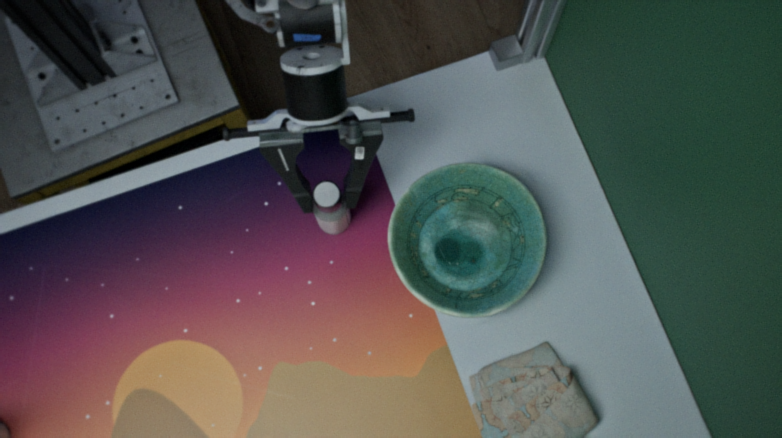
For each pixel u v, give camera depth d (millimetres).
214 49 1231
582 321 837
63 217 860
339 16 663
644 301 843
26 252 850
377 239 856
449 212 840
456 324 836
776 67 495
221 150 880
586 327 836
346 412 813
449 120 890
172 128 1199
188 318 834
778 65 493
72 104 1197
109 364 822
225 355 825
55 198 866
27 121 1200
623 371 825
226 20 1763
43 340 828
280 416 811
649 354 830
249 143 882
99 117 1192
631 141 753
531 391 804
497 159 880
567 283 847
